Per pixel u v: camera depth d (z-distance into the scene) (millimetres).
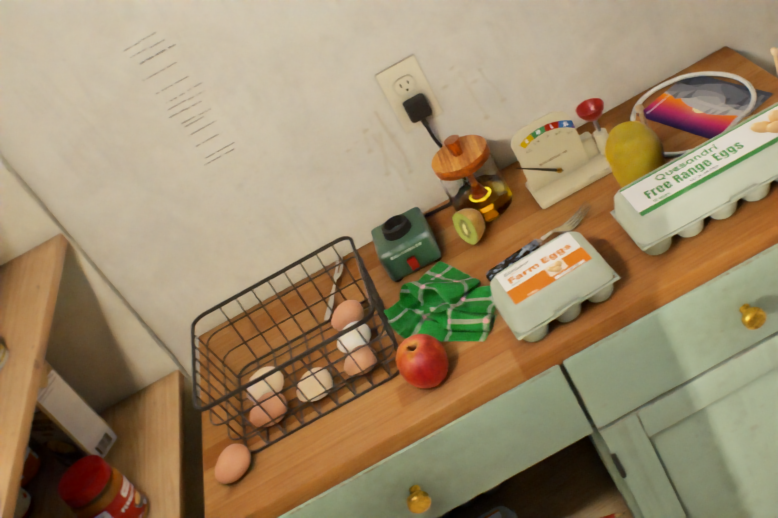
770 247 1210
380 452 1208
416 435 1210
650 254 1245
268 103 1424
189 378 1604
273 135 1450
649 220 1208
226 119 1419
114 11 1305
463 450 1236
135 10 1311
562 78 1530
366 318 1215
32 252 1403
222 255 1526
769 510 1474
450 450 1230
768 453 1408
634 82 1567
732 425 1358
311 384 1286
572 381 1241
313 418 1285
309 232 1546
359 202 1543
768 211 1221
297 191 1505
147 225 1468
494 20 1452
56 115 1352
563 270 1197
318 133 1467
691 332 1240
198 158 1437
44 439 1452
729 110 1427
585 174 1440
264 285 1572
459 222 1436
